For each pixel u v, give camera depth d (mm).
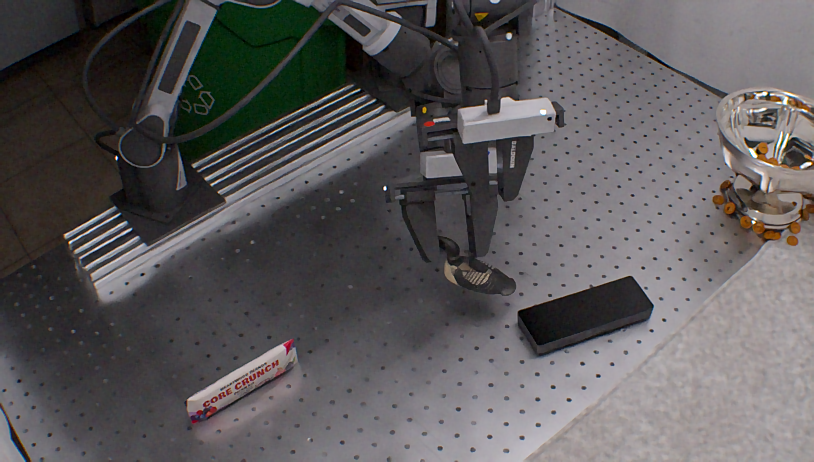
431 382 1001
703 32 1415
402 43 998
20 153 2649
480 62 845
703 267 1149
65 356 994
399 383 998
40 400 942
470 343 1045
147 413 944
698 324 1071
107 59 3063
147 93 1020
